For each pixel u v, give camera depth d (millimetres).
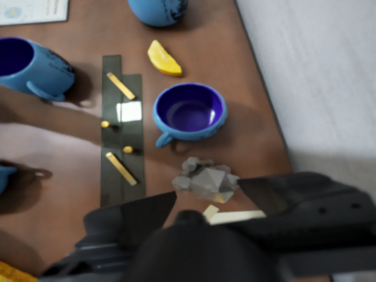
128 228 77
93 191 208
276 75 206
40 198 210
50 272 66
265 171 202
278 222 52
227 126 215
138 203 92
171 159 211
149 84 232
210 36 241
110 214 78
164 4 201
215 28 243
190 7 253
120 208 78
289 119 201
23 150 223
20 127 230
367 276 143
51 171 216
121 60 241
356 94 117
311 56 148
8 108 236
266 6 194
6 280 181
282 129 221
